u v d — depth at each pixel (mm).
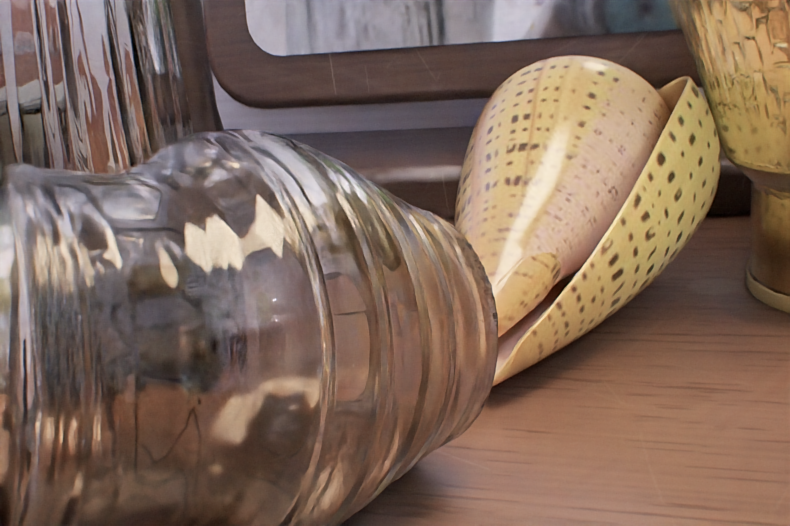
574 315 188
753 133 203
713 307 224
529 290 194
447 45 317
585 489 154
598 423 175
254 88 339
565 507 150
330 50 327
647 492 152
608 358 202
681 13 210
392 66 323
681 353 201
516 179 205
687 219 210
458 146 343
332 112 451
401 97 326
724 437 166
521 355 181
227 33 337
